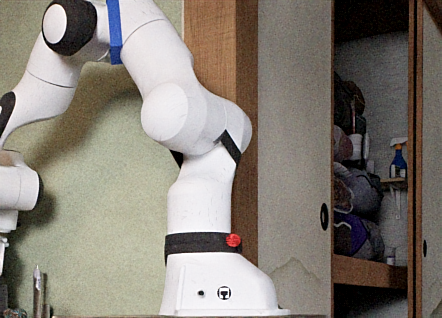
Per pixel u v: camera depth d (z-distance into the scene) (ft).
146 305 5.854
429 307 12.039
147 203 5.839
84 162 6.130
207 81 5.571
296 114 6.898
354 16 13.077
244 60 5.585
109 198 6.013
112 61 4.814
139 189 5.874
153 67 4.514
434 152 12.340
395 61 13.812
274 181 6.449
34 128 6.382
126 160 5.930
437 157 12.555
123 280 5.956
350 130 11.674
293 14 6.817
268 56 6.322
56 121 6.266
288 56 6.717
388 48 13.871
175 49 4.543
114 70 5.977
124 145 5.938
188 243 4.395
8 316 5.911
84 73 6.120
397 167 13.146
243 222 5.581
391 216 13.870
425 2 11.639
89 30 4.810
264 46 6.248
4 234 6.559
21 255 6.468
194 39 5.621
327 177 7.669
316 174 7.379
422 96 11.505
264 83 6.252
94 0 4.962
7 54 6.519
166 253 4.529
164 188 5.763
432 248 12.235
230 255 4.390
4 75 6.538
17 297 6.495
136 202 5.889
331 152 7.762
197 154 4.548
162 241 5.777
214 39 5.540
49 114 5.427
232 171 4.512
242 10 5.550
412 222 11.545
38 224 6.372
